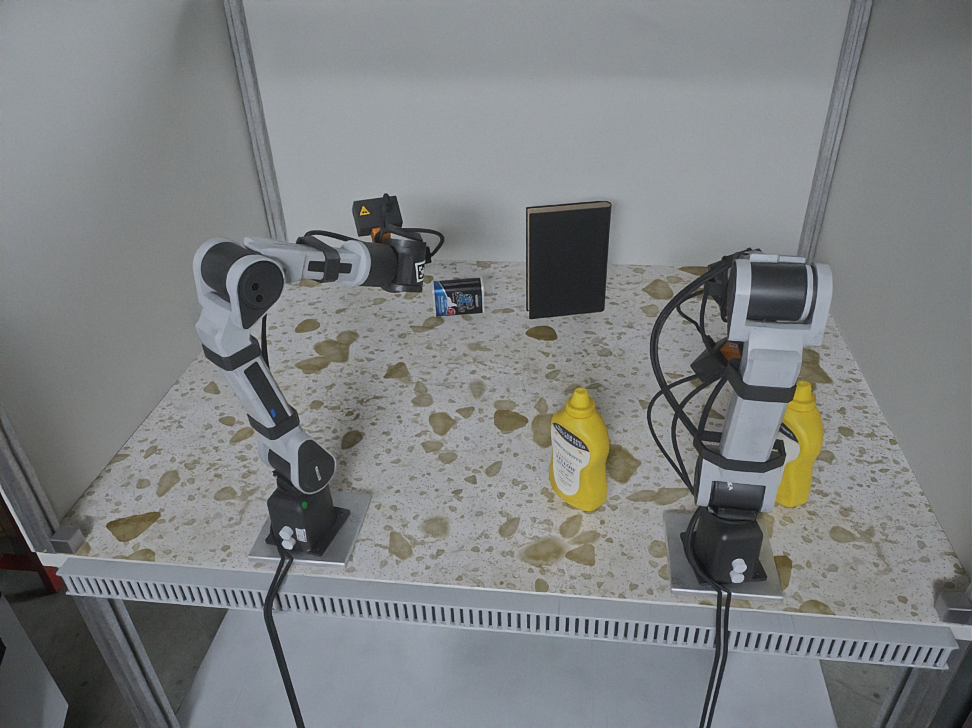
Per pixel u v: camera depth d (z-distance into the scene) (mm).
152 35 1286
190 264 1442
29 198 1017
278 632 1587
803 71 1490
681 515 1063
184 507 1124
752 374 760
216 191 1532
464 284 1550
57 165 1068
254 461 1208
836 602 943
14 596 1985
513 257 1794
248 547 1052
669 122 1576
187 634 1867
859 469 1148
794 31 1453
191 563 1031
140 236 1276
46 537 1036
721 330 1504
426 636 1568
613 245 1745
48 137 1048
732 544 921
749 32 1463
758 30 1459
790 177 1608
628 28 1486
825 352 1425
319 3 1532
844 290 1468
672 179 1642
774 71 1497
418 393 1353
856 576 977
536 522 1075
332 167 1725
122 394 1244
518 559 1018
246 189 1667
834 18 1432
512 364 1424
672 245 1727
